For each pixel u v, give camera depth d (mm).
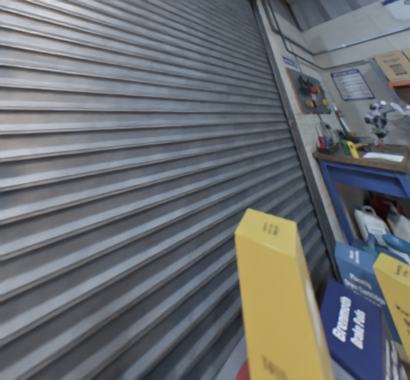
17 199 449
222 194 833
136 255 547
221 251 718
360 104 2513
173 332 523
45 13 686
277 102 1644
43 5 683
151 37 971
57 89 594
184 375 493
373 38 2573
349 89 2662
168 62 970
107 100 692
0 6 598
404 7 2393
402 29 2329
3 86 516
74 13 749
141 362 460
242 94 1305
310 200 1287
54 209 473
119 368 436
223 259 706
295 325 250
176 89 938
